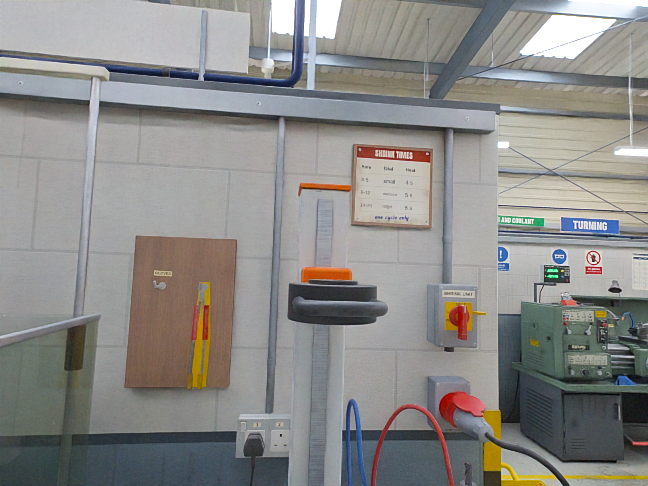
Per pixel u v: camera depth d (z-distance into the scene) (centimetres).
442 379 102.4
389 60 719.3
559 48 690.4
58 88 97.9
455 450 105.4
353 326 104.9
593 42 679.9
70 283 98.6
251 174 105.0
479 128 108.4
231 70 111.6
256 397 101.2
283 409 101.6
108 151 101.7
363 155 107.2
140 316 97.4
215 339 98.8
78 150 101.0
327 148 107.6
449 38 668.8
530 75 745.3
